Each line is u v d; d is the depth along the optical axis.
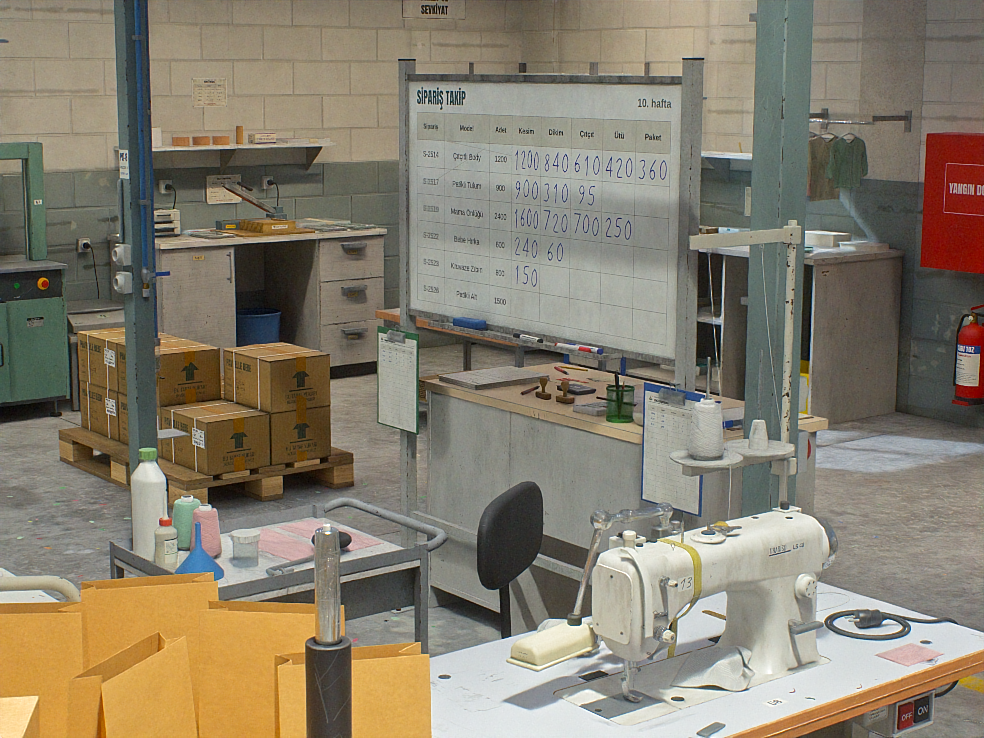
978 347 8.201
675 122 4.358
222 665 2.232
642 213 4.491
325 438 7.068
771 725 2.563
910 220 8.608
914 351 8.677
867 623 2.986
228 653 2.229
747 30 9.352
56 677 2.221
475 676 2.751
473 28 10.646
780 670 2.777
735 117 9.489
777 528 2.765
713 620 3.037
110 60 9.162
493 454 5.204
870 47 8.694
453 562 5.431
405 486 5.489
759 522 2.787
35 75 8.908
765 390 3.392
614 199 4.572
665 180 4.409
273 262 9.816
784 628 2.783
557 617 5.354
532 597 5.276
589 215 4.659
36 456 7.702
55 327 8.491
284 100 9.868
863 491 7.128
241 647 2.227
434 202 5.220
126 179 5.936
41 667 2.218
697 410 3.089
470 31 10.637
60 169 9.068
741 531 2.733
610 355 4.578
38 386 8.478
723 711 2.605
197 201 9.607
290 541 3.618
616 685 2.713
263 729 2.236
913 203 8.582
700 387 8.966
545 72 10.737
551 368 5.683
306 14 9.880
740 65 9.420
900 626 3.008
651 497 4.525
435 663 2.811
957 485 7.239
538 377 5.424
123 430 7.302
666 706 2.625
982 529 6.543
